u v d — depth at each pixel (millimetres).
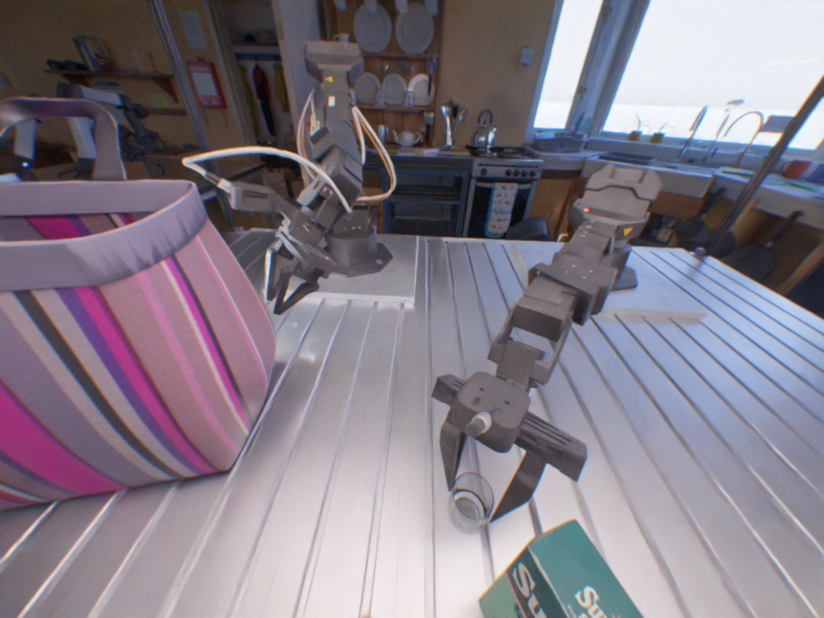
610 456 387
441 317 618
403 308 660
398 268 753
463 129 2436
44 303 199
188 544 298
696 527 326
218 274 290
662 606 272
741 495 352
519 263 833
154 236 222
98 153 301
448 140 2309
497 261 839
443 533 312
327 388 461
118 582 280
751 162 1870
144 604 263
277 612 261
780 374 514
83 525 309
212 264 286
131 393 245
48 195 293
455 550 301
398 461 372
